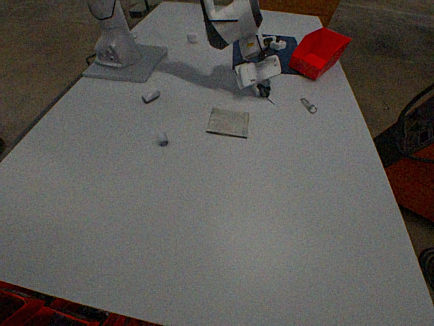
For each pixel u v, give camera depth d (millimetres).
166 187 448
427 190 917
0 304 424
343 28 2887
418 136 851
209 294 331
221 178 465
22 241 367
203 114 589
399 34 2884
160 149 509
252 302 326
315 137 551
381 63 2283
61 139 521
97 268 347
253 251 375
